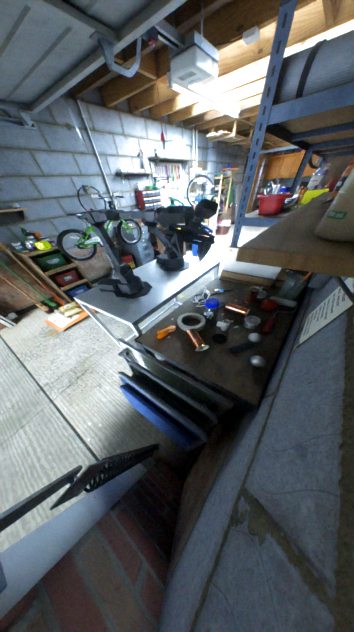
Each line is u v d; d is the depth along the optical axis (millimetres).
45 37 746
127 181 2353
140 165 2383
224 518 236
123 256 2691
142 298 794
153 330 626
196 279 949
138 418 1065
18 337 1792
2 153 1429
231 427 536
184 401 514
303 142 949
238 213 736
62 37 747
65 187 1863
